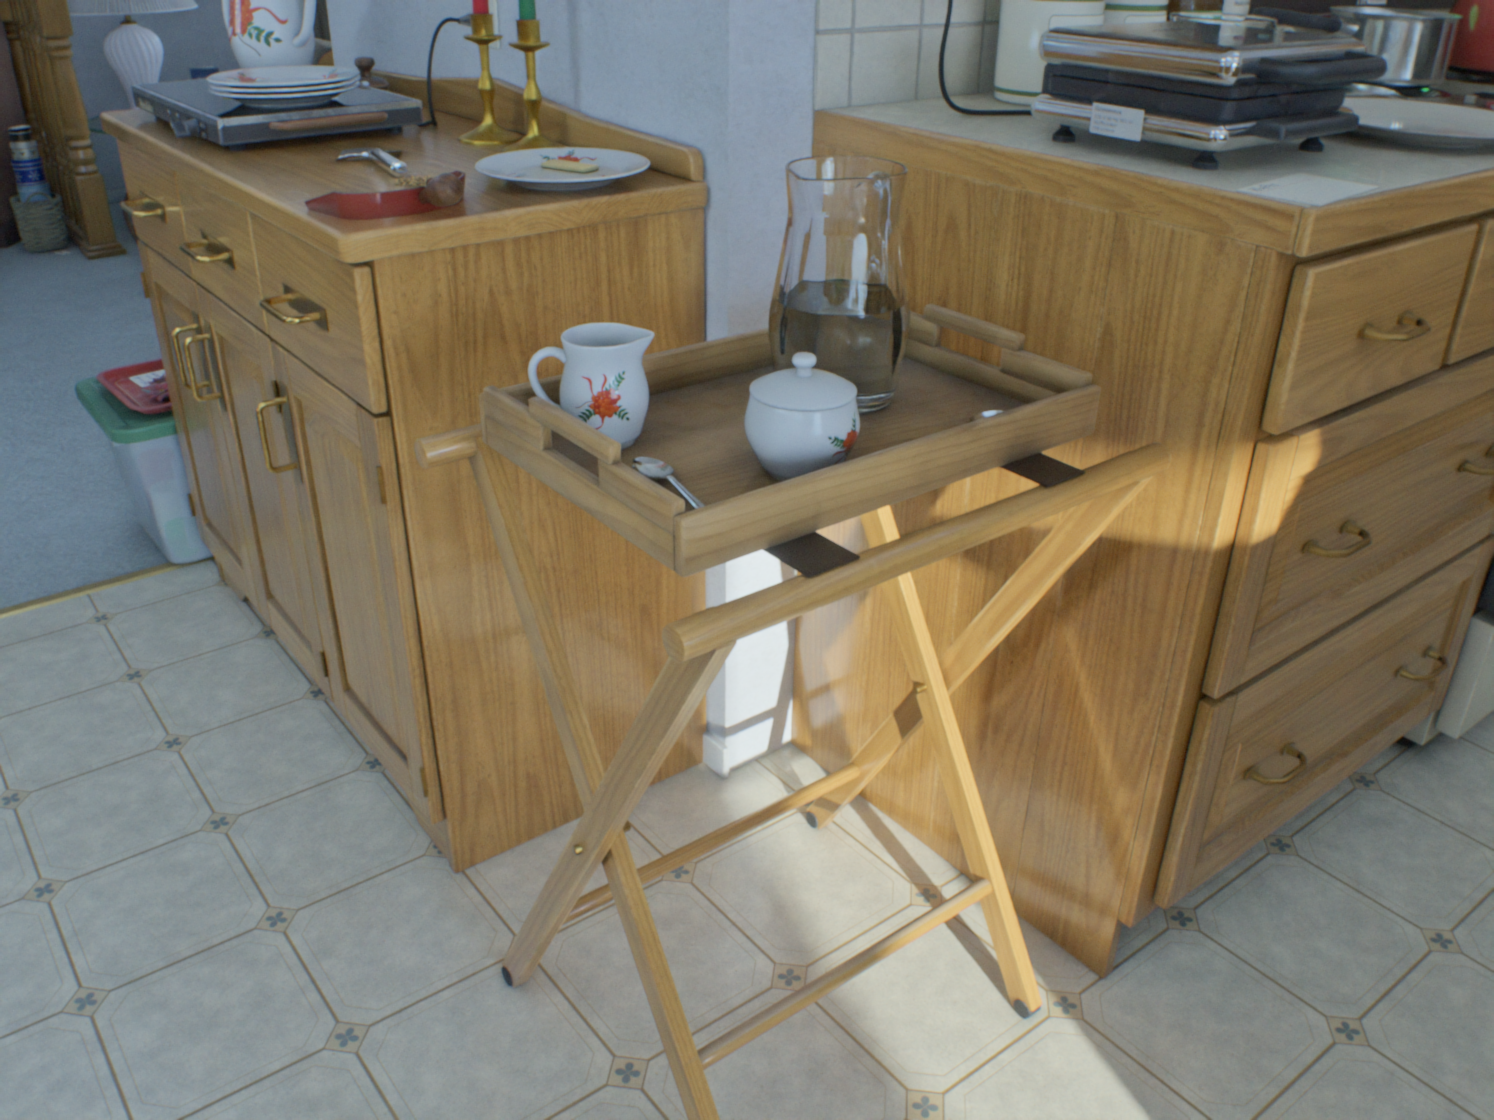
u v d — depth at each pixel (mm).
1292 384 1094
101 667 2027
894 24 1451
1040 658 1393
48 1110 1276
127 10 4182
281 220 1313
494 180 1419
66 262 4301
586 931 1523
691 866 1628
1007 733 1472
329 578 1646
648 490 880
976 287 1311
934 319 1231
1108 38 1163
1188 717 1275
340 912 1544
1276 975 1466
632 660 1655
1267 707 1364
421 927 1524
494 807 1604
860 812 1729
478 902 1564
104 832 1667
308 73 1731
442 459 1111
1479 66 1907
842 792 1618
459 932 1518
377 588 1468
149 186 1813
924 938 1518
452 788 1548
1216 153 1222
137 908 1542
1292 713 1401
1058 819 1443
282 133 1589
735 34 1332
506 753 1581
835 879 1610
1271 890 1595
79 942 1488
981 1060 1356
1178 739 1281
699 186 1415
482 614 1474
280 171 1464
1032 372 1150
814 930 1529
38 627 2135
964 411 1146
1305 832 1697
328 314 1321
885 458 960
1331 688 1448
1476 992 1440
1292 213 1010
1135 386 1185
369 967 1465
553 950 1494
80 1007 1400
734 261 1452
